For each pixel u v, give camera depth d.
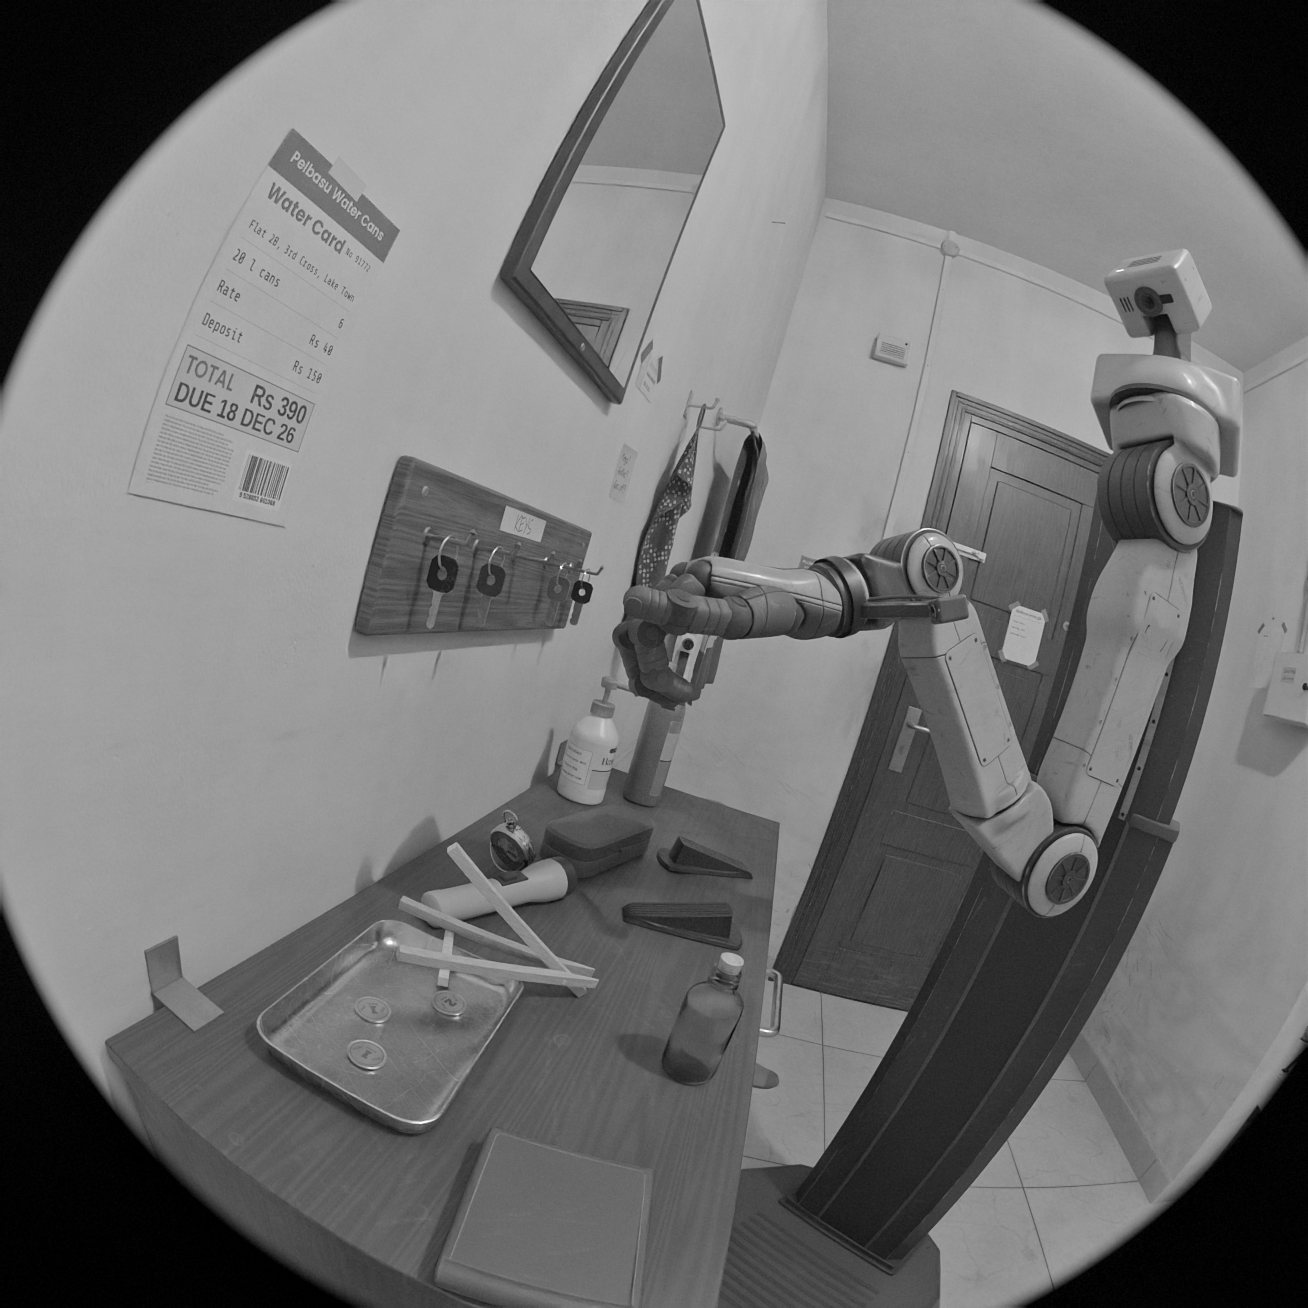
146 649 0.237
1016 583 2.008
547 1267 0.182
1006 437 1.986
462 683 0.619
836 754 2.122
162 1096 0.184
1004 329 1.962
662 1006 0.465
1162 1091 1.239
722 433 1.539
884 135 1.546
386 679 0.480
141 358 0.181
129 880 0.236
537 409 0.591
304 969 0.352
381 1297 0.177
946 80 1.177
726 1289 0.630
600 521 0.882
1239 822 1.463
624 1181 0.253
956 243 1.945
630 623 0.459
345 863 0.473
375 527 0.411
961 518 2.027
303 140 0.203
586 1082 0.351
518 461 0.591
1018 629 2.010
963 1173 0.674
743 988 0.522
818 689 2.123
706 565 0.451
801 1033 1.865
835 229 2.038
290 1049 0.272
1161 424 0.525
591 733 0.861
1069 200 1.465
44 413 0.140
